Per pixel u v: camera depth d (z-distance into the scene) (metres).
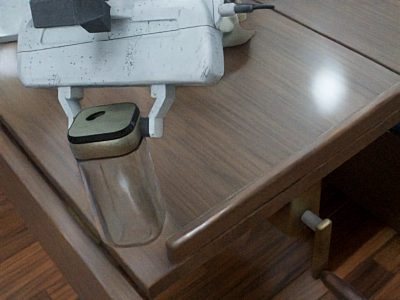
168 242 0.603
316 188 0.739
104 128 0.469
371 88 0.812
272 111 0.796
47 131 0.815
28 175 0.794
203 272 1.482
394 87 0.754
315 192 0.743
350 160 1.455
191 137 0.773
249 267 1.478
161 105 0.483
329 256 1.476
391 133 1.276
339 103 0.794
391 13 0.958
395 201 1.385
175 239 0.604
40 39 0.520
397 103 0.759
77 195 0.715
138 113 0.492
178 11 0.466
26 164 0.812
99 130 0.468
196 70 0.461
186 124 0.794
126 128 0.464
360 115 0.720
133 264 0.628
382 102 0.735
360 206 1.588
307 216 0.749
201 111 0.812
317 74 0.849
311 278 1.433
